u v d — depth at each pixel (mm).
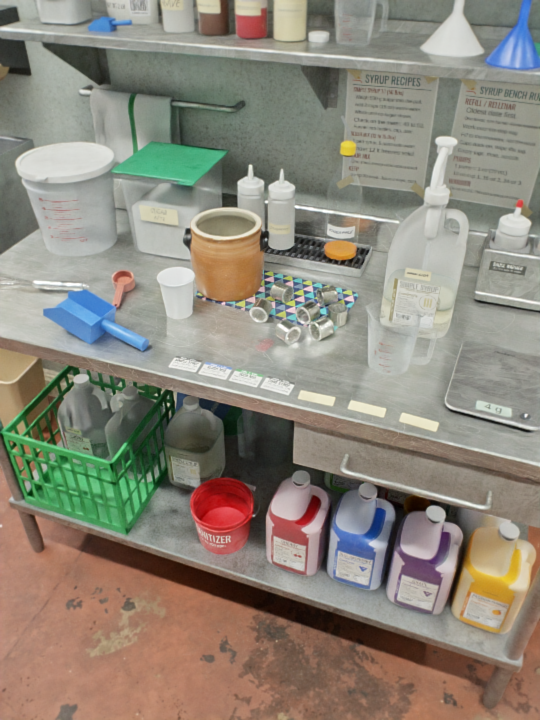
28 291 1478
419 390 1198
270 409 1190
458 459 1103
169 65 1599
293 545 1545
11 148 1892
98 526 1741
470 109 1418
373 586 1572
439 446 1101
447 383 1215
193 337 1333
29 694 1629
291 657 1706
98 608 1819
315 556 1570
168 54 1583
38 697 1623
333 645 1733
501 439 1095
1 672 1673
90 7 1475
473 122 1432
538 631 1765
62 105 1772
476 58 1188
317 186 1652
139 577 1899
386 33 1368
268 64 1514
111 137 1689
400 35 1352
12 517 2074
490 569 1393
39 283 1461
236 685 1648
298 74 1503
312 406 1162
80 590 1864
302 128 1576
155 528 1736
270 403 1181
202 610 1814
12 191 1836
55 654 1712
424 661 1698
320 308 1417
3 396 2193
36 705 1607
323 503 1545
